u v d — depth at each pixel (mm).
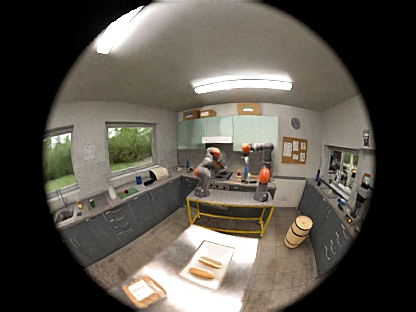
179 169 2553
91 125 733
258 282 434
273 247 993
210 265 377
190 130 2315
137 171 1855
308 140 1468
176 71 856
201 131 2204
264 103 1799
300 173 1675
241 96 1674
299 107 1412
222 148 2410
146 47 319
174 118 2721
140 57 417
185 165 2952
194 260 440
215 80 1155
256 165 2138
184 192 2389
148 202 1486
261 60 562
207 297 143
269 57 471
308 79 477
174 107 2308
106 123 1101
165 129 2476
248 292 313
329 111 736
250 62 648
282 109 1640
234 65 760
